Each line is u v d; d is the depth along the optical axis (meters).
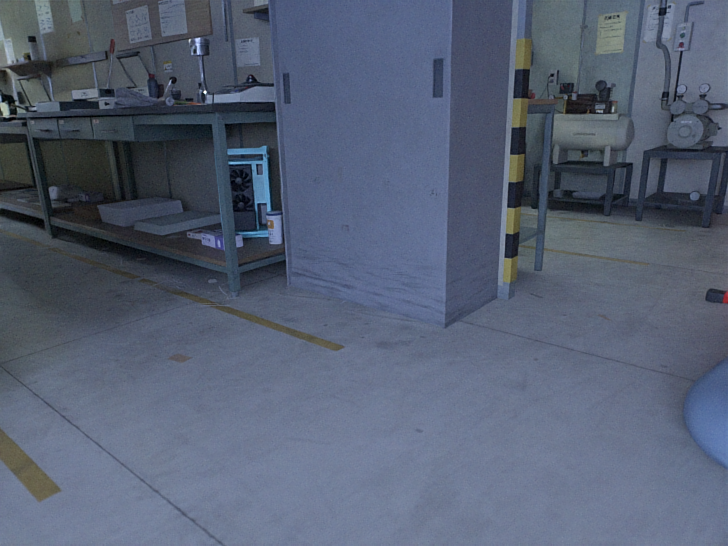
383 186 2.110
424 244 2.050
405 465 1.288
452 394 1.602
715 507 1.130
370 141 2.098
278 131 2.411
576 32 4.445
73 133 3.173
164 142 3.853
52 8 4.462
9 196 4.777
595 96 4.196
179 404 1.586
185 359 1.873
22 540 1.089
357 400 1.583
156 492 1.218
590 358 1.807
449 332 2.045
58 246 3.575
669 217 3.989
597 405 1.524
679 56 4.028
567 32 4.489
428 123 1.911
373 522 1.113
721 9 3.802
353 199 2.228
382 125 2.042
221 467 1.298
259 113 2.435
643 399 1.549
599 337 1.968
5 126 3.886
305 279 2.536
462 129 1.922
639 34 4.158
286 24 2.260
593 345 1.904
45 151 5.273
